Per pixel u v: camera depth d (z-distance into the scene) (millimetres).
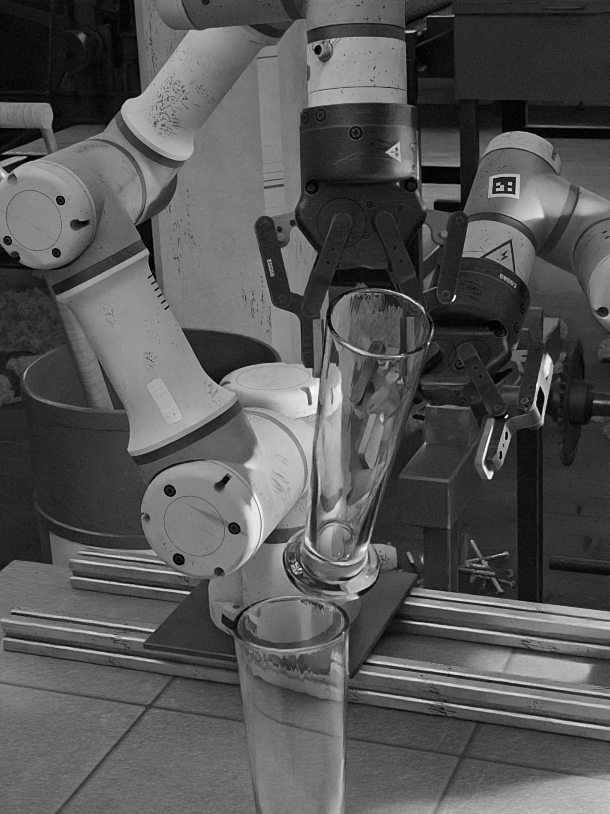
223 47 1126
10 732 1229
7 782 1164
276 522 1168
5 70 5020
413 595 1358
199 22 1021
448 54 4501
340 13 966
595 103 8110
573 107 8105
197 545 1130
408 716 1226
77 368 2191
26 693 1285
